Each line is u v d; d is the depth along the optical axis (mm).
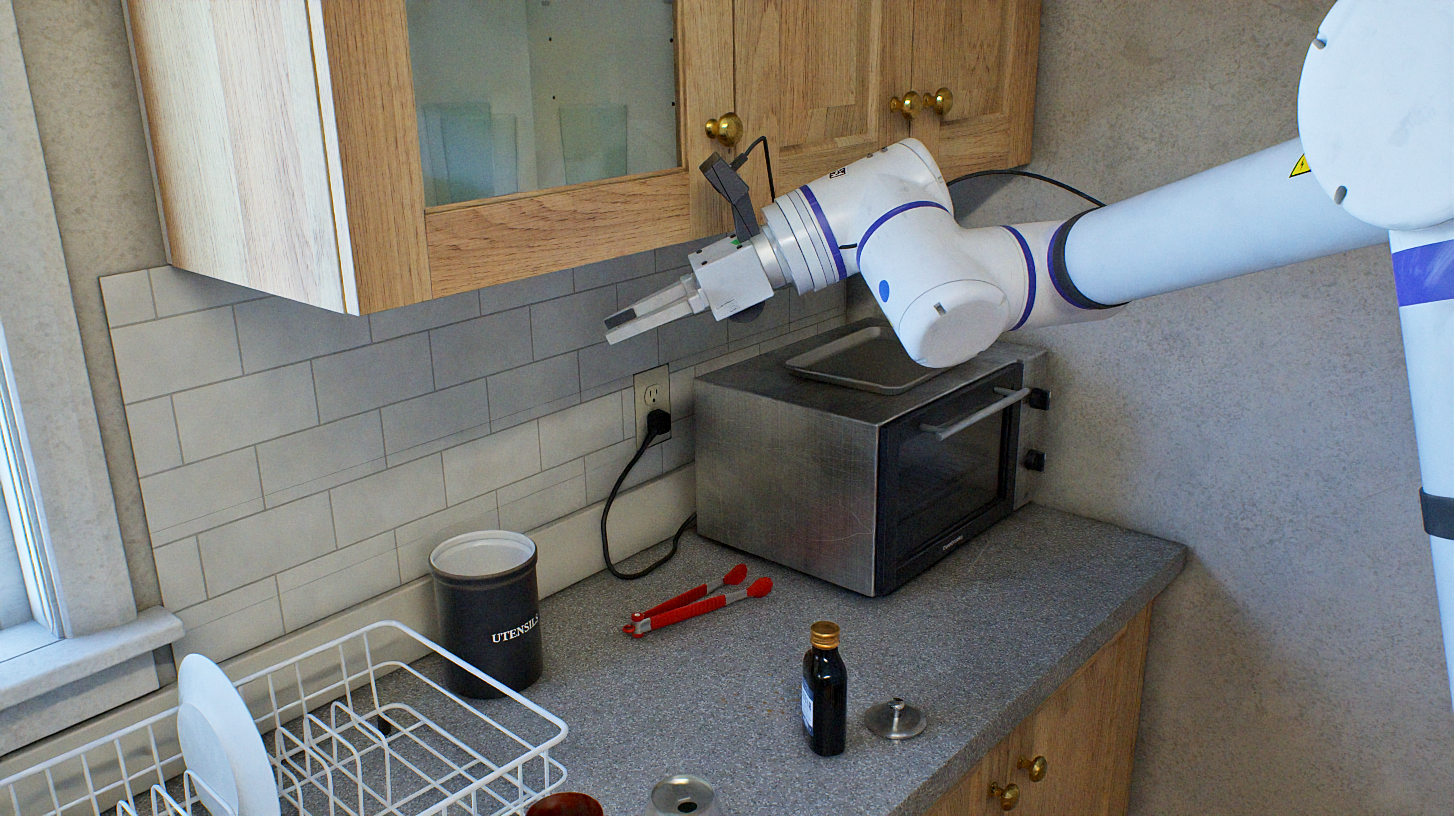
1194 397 1649
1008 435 1722
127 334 1108
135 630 1137
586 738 1282
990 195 1777
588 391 1584
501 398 1471
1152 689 1813
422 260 953
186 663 1067
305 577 1310
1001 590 1588
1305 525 1593
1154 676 1805
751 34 1197
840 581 1569
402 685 1389
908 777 1209
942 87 1449
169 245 1109
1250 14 1473
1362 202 535
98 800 1168
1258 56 1480
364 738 1289
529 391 1504
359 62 875
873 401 1544
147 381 1131
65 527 1095
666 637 1484
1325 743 1654
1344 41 533
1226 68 1508
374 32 879
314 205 917
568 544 1598
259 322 1206
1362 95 528
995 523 1792
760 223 1271
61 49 1020
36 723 1109
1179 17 1530
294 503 1280
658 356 1675
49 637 1127
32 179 1008
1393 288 1447
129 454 1137
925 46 1442
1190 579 1724
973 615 1525
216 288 1164
